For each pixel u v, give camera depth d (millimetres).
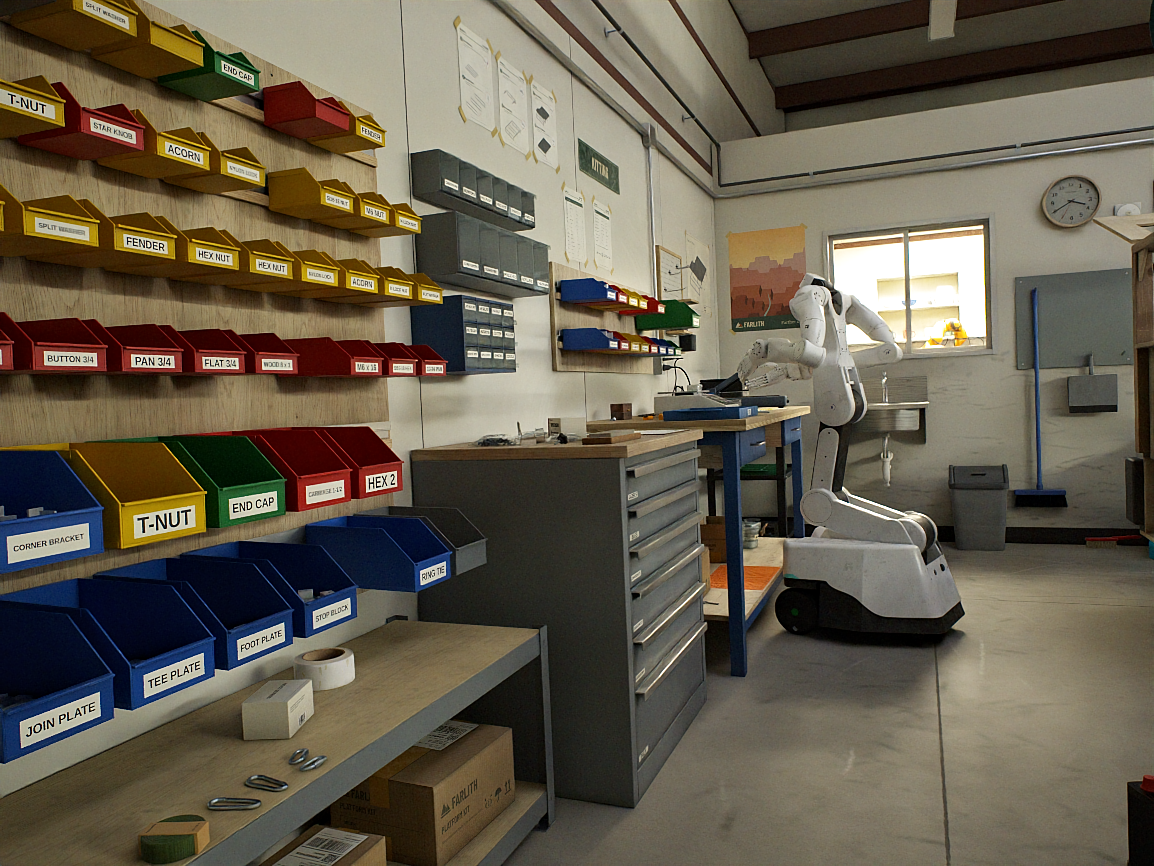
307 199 1698
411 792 1668
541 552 2113
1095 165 4908
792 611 3442
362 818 1723
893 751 2314
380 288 1798
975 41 7465
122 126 1266
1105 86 4870
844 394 3422
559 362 3147
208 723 1481
